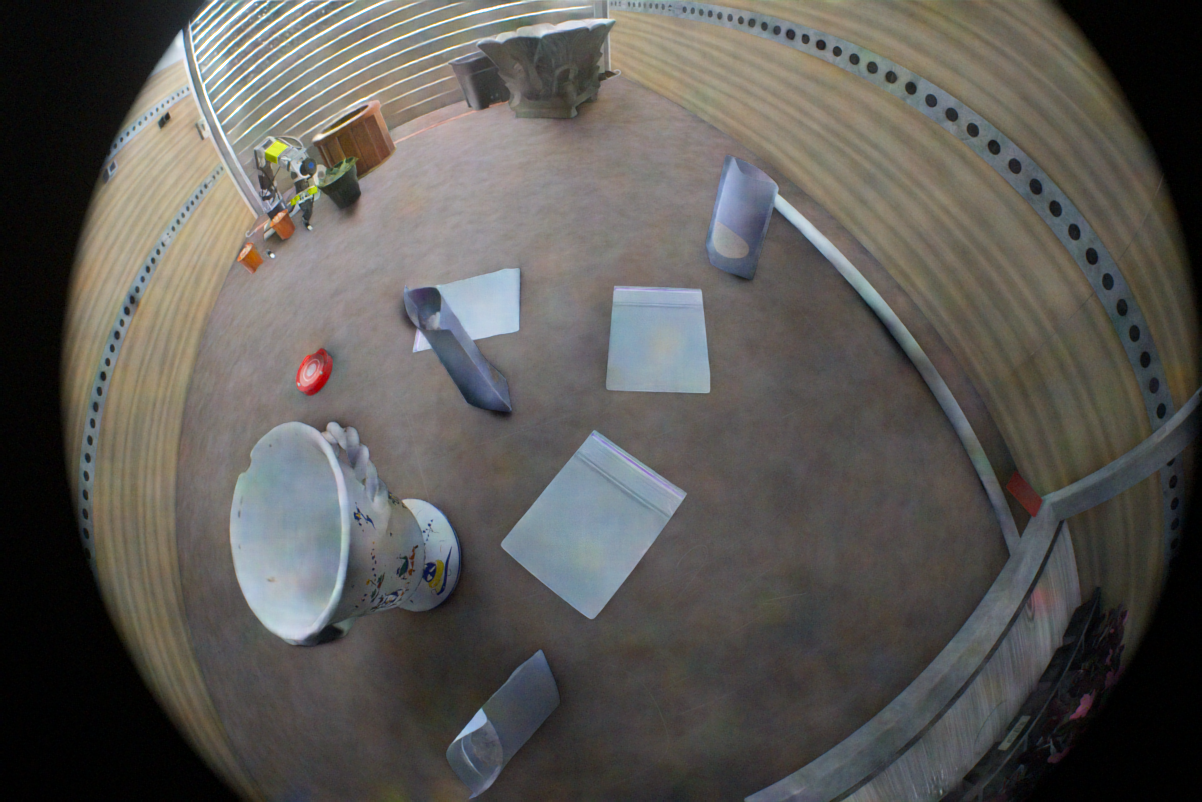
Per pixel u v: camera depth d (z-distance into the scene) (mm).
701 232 681
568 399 508
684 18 745
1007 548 355
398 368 535
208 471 408
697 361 537
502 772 250
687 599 382
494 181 800
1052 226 231
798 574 390
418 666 320
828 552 400
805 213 734
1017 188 269
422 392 513
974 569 353
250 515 198
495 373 479
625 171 800
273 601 167
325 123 920
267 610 149
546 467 462
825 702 296
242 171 757
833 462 459
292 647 285
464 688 313
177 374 458
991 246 378
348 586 184
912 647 314
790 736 276
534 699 253
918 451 460
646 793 243
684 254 648
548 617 370
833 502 432
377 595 229
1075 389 265
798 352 546
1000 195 313
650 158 836
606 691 325
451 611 365
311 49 552
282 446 230
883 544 397
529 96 948
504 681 324
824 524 419
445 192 793
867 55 385
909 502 423
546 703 277
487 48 731
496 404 487
